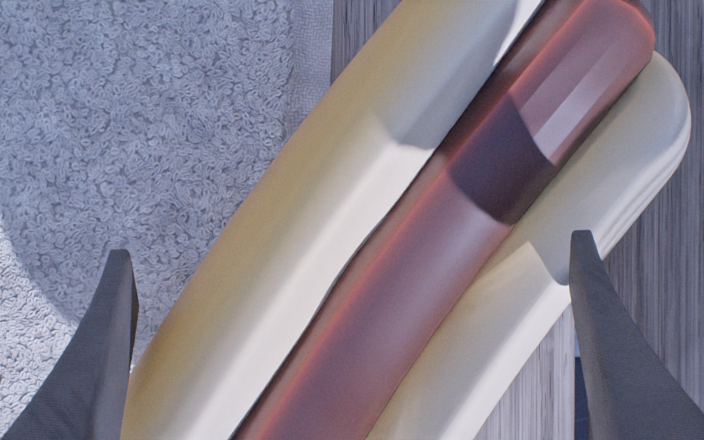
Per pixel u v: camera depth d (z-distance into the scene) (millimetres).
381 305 290
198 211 325
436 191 290
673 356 334
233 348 279
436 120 286
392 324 290
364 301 290
